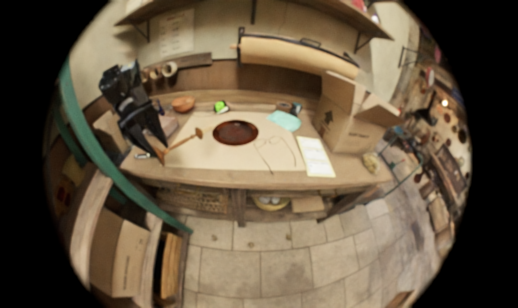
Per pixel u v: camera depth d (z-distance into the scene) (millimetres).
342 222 1062
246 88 765
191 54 540
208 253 811
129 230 307
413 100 1520
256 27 464
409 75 399
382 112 284
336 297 488
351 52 495
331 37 454
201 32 455
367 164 461
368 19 169
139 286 199
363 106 565
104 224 206
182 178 368
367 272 590
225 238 929
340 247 867
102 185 202
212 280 646
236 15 397
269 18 416
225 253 834
